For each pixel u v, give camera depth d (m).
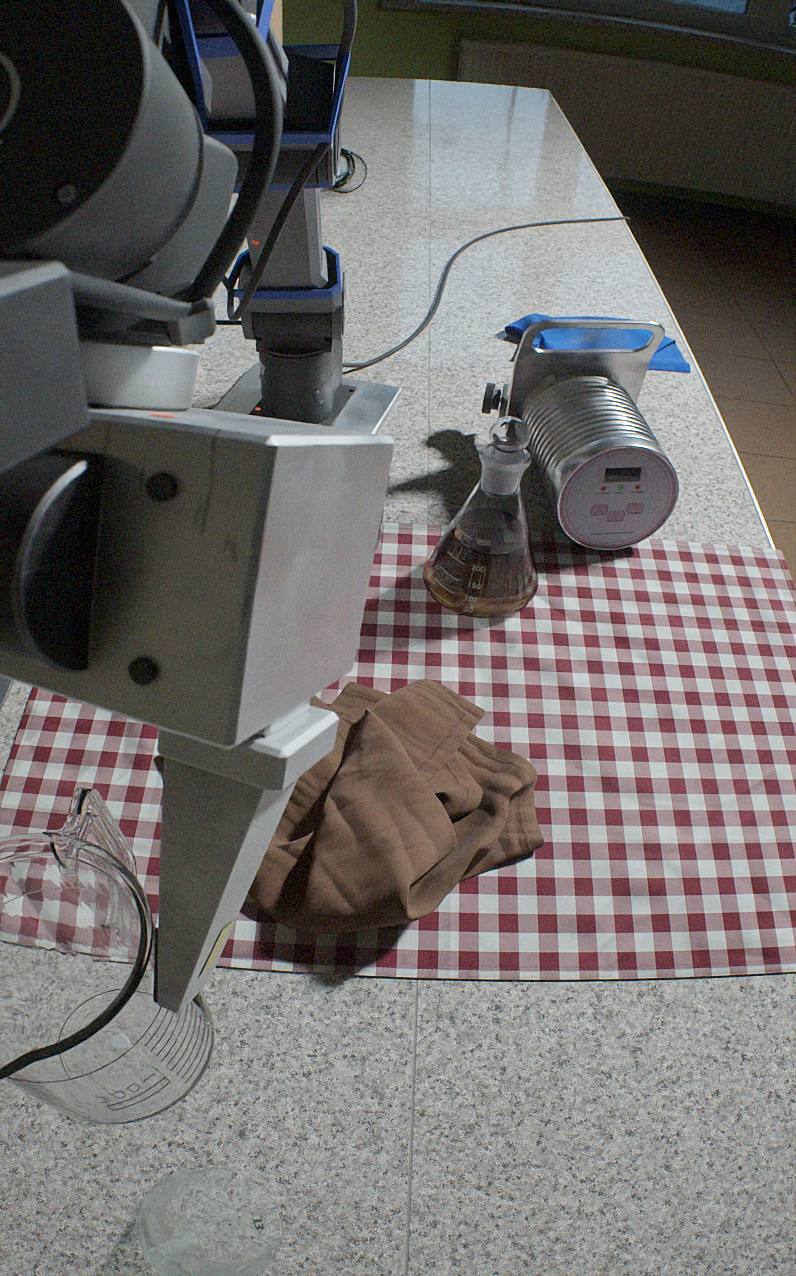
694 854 0.508
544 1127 0.398
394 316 0.924
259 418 0.198
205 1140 0.386
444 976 0.454
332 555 0.182
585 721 0.572
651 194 3.342
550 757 0.552
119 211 0.115
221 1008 0.437
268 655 0.166
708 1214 0.362
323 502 0.169
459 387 0.830
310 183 0.404
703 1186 0.373
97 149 0.100
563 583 0.655
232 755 0.183
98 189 0.103
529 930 0.474
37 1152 0.373
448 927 0.474
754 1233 0.353
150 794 0.521
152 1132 0.387
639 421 0.651
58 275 0.092
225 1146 0.385
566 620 0.631
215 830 0.195
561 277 1.020
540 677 0.595
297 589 0.170
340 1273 0.342
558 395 0.669
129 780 0.527
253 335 0.675
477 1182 0.378
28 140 0.099
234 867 0.198
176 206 0.135
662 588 0.657
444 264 1.026
